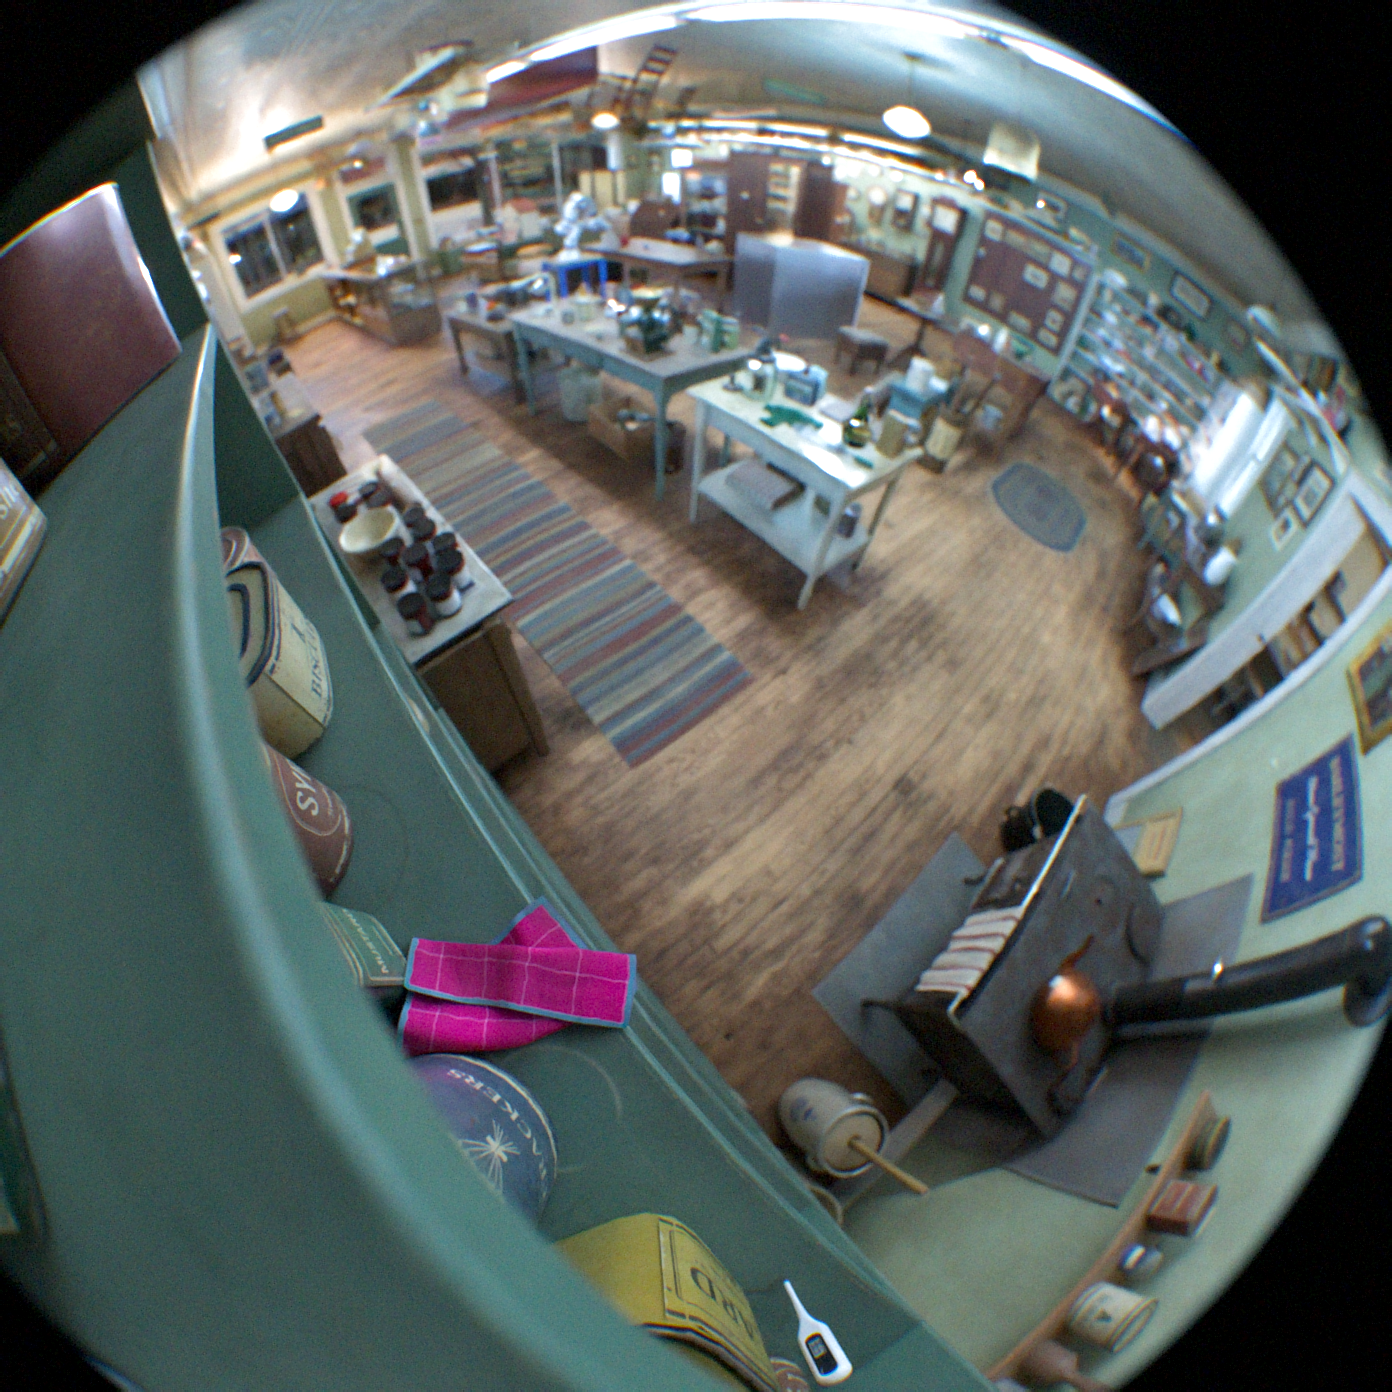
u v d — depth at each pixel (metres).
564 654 2.108
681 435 2.488
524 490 2.631
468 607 1.181
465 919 0.309
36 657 0.070
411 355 3.902
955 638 2.102
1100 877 0.903
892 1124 1.241
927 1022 1.053
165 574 0.073
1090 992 0.672
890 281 4.396
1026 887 1.056
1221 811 0.810
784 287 3.184
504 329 2.587
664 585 2.266
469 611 1.175
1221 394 1.533
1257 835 0.572
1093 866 0.917
